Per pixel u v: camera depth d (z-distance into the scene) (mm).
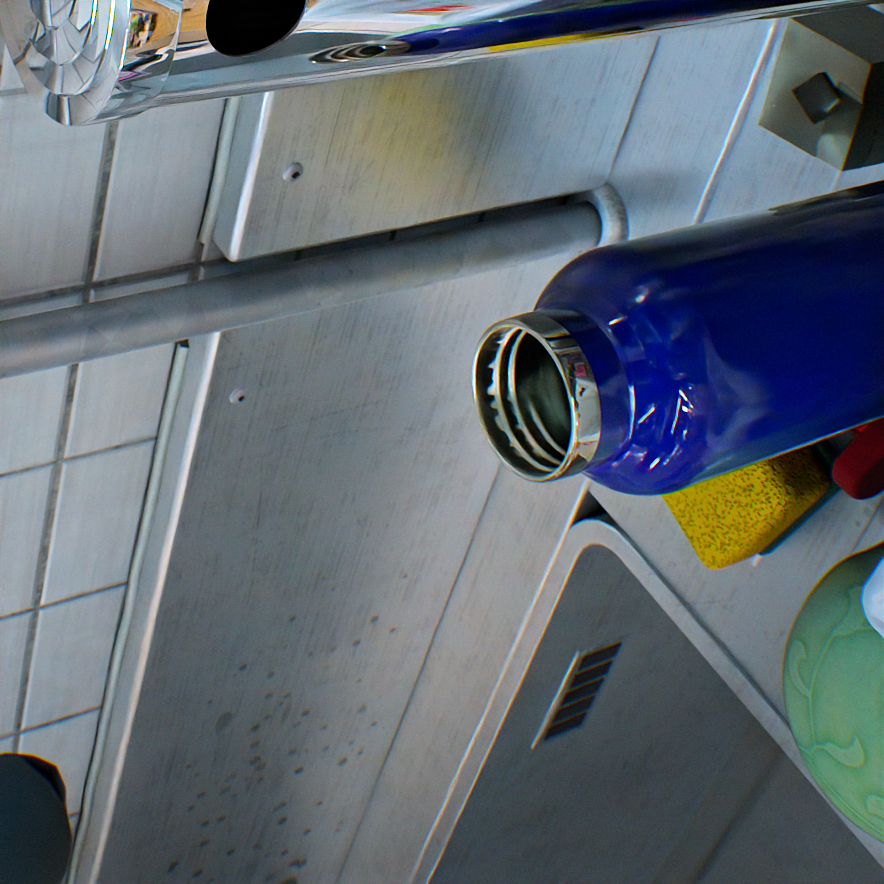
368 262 690
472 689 905
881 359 470
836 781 535
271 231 660
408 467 811
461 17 383
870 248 479
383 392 763
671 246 463
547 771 957
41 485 717
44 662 797
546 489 823
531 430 470
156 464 740
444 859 966
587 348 438
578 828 1037
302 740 927
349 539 824
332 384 740
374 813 1019
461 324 762
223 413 713
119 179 634
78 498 735
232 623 817
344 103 637
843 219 488
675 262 454
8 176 606
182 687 830
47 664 799
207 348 687
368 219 685
